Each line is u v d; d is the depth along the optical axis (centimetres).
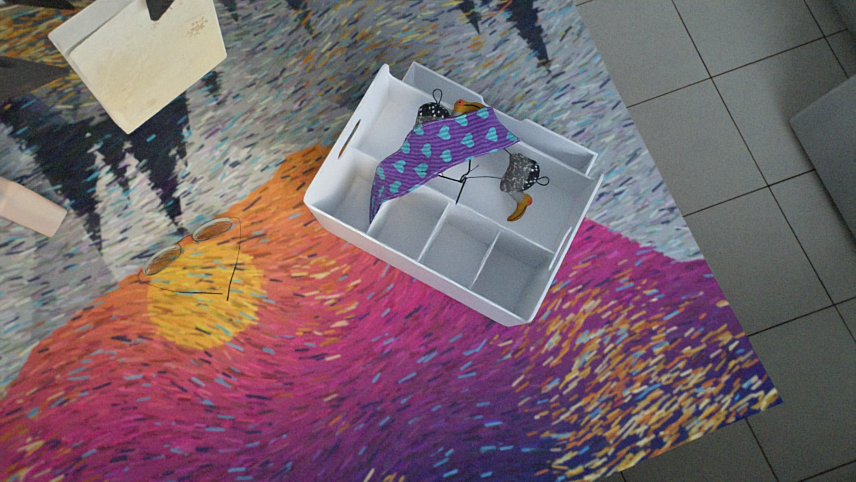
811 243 178.9
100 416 88.0
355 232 81.9
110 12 61.1
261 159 97.2
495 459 88.5
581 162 95.7
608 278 94.9
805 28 193.8
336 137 98.4
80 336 90.3
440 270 93.9
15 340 89.9
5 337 90.0
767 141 185.3
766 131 186.0
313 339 91.3
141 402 88.6
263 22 102.4
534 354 92.0
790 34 193.2
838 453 166.6
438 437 88.9
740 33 192.8
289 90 99.9
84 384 88.9
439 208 90.7
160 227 94.2
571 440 89.5
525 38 103.5
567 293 94.2
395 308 92.7
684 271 95.6
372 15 103.4
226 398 89.0
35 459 86.6
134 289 92.0
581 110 101.0
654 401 91.2
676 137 184.7
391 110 92.1
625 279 95.0
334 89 100.2
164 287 92.2
